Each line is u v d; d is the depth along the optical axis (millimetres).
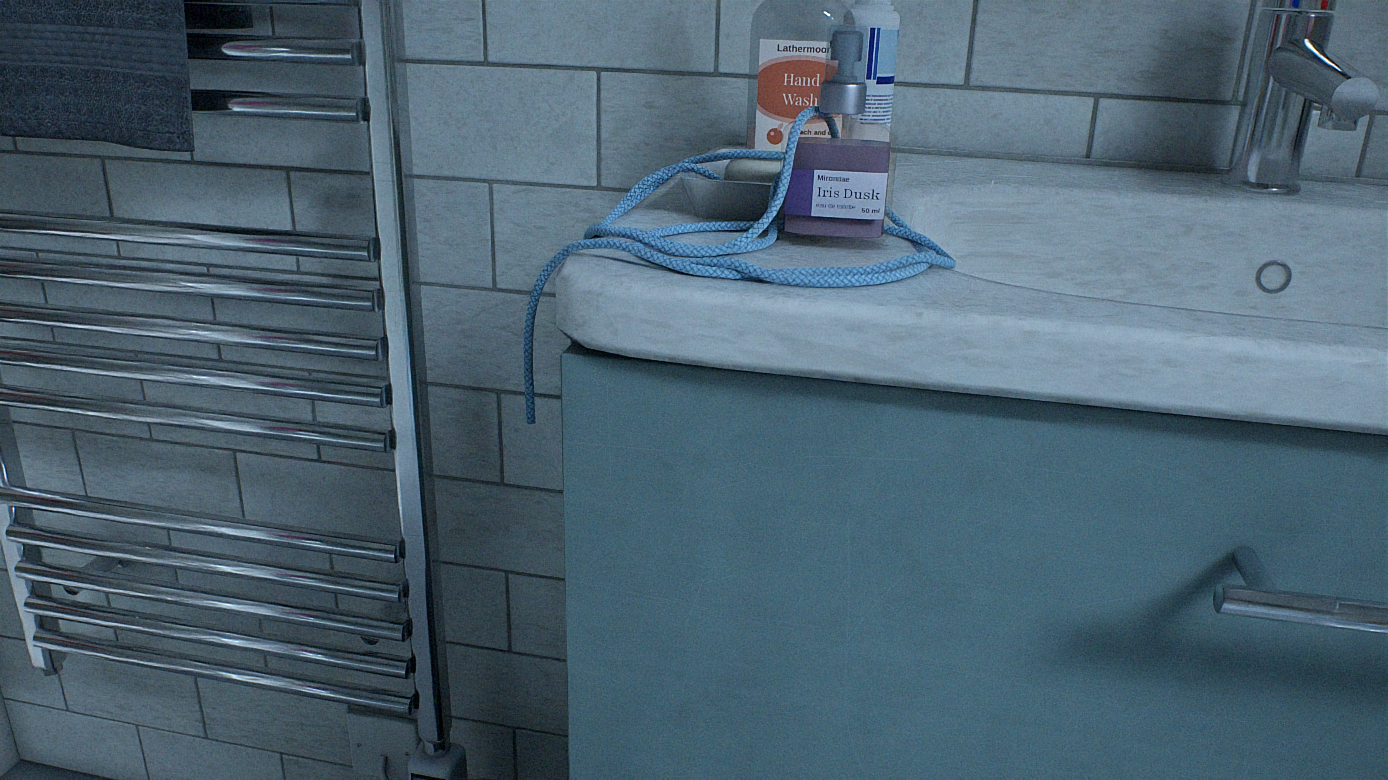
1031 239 695
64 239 1017
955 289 441
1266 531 420
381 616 994
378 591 968
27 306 939
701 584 484
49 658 1116
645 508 475
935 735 488
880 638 475
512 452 999
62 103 832
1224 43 752
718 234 525
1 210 910
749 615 485
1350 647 431
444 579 1071
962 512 444
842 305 413
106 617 1056
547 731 1117
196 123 942
